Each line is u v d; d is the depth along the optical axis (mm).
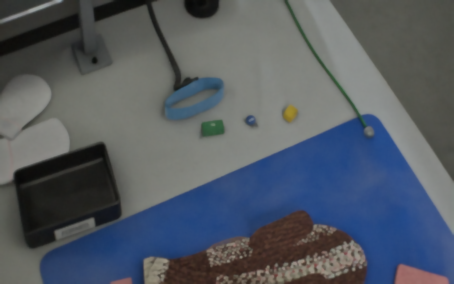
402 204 889
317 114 973
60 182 879
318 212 876
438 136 2198
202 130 941
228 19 1077
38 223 842
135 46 1033
